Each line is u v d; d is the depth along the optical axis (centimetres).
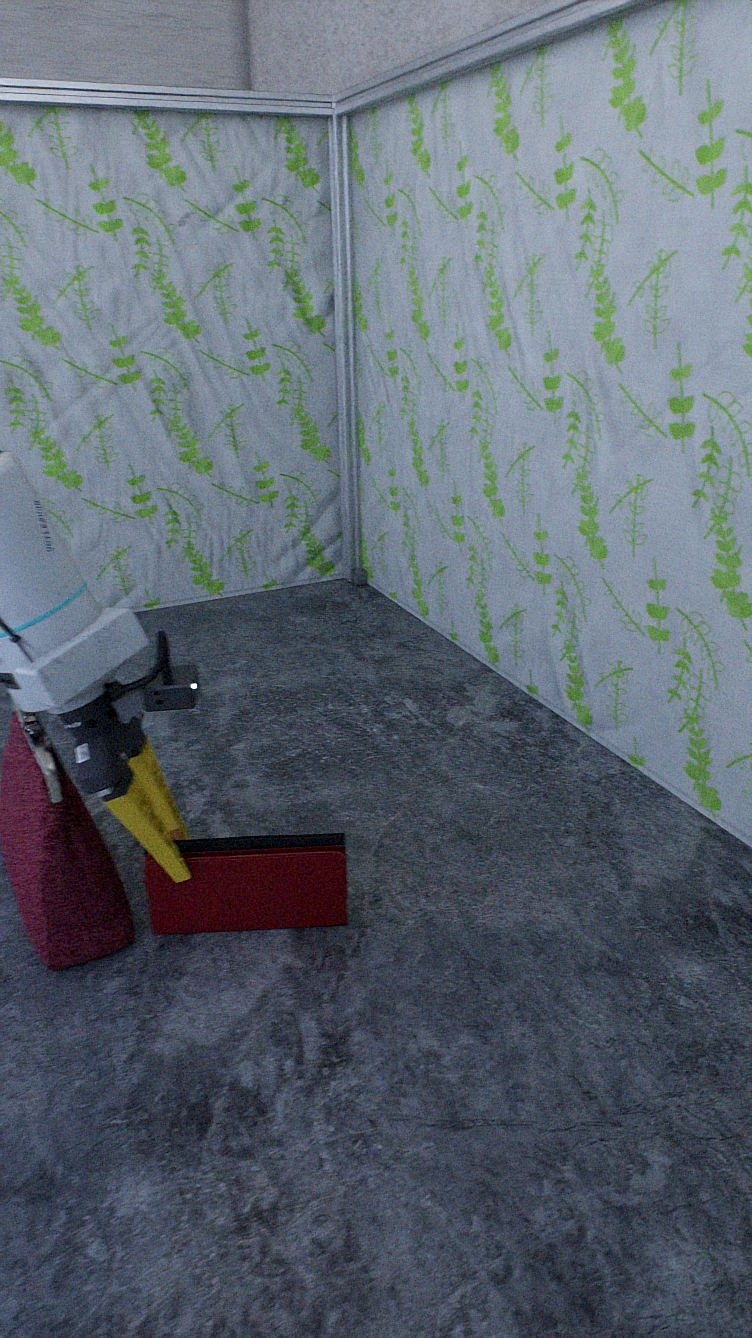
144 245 148.2
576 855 98.0
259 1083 71.5
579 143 102.3
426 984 80.9
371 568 179.6
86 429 154.8
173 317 154.1
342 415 170.9
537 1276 57.5
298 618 165.5
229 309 157.5
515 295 118.8
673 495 99.3
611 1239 59.5
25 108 134.8
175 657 150.1
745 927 86.9
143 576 168.4
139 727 82.0
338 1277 57.7
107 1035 76.3
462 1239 59.7
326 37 162.5
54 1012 78.8
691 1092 69.9
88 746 75.3
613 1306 55.7
